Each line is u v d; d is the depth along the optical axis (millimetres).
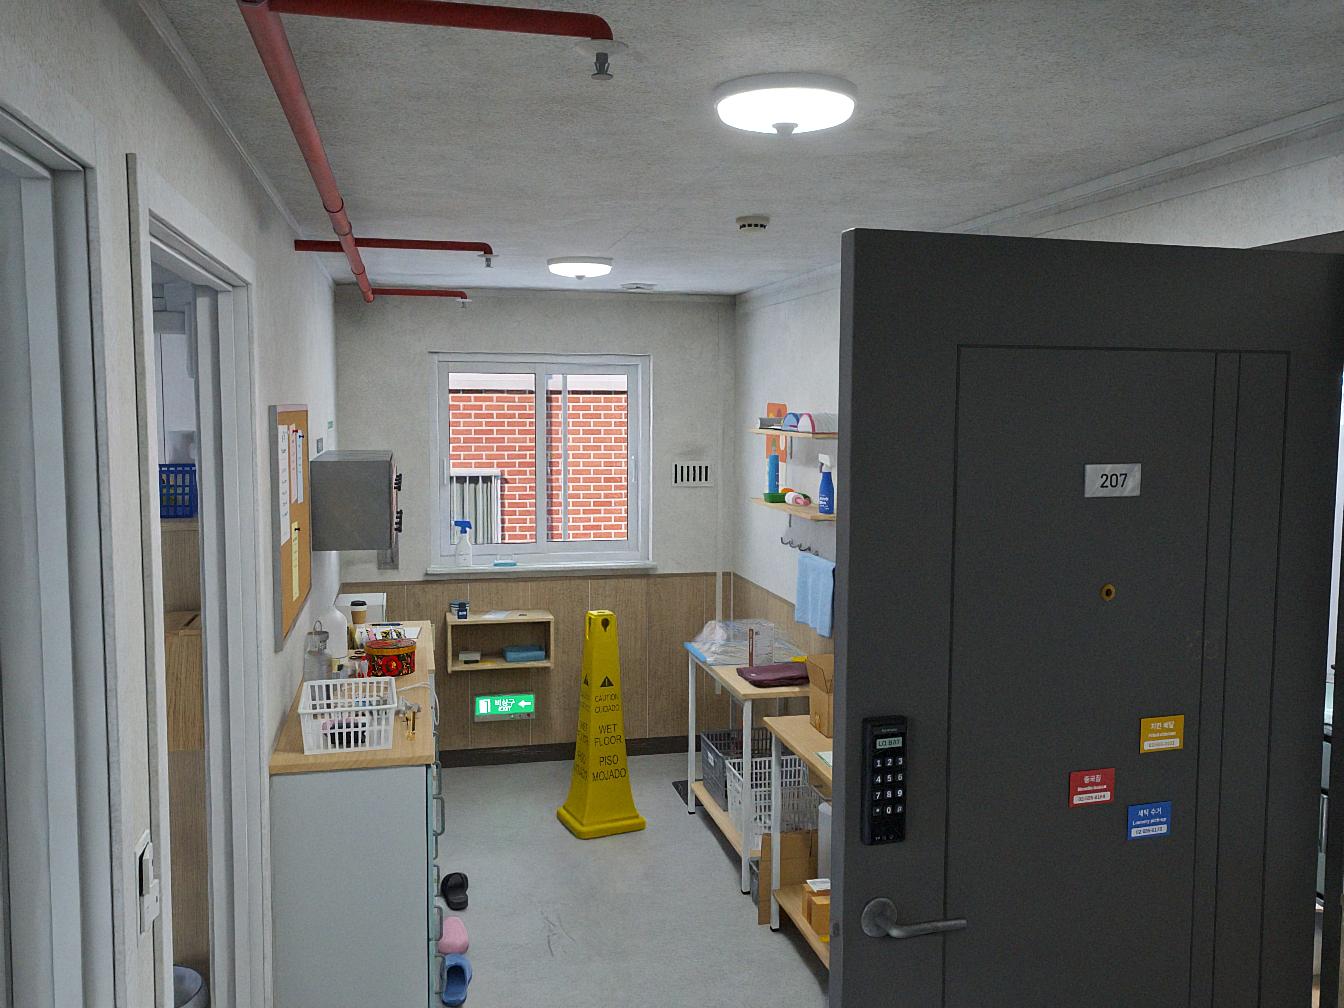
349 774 2743
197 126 1910
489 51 1801
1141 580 1967
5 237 1218
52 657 1251
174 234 1701
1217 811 2062
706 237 3807
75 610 1263
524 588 5776
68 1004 1286
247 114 2215
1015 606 1890
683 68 1885
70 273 1234
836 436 4264
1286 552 2063
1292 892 2133
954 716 1871
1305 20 1656
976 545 1857
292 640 3274
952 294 1804
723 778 4751
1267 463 2032
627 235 3771
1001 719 1900
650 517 5927
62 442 1235
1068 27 1680
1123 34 1712
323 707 3123
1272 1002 2139
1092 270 1883
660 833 4906
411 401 5578
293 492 3197
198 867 2852
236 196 2332
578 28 1443
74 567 1259
